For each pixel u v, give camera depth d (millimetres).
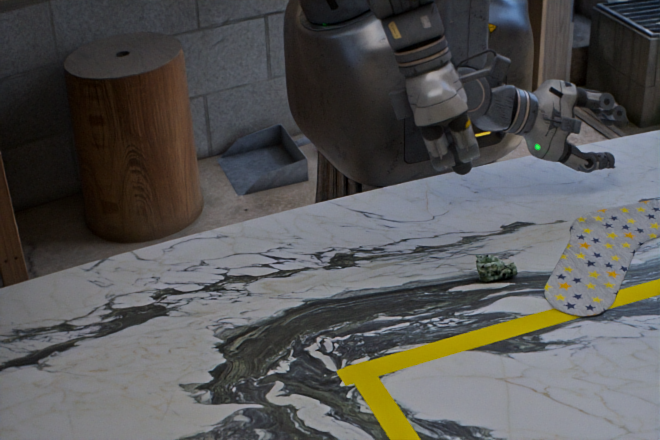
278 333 1188
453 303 1229
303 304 1228
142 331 1194
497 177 1448
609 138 3100
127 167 2542
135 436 1065
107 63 2450
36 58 2575
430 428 1074
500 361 1151
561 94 1323
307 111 1718
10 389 1121
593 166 1382
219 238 1335
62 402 1104
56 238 2712
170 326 1200
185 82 2556
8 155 2706
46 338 1187
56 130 2733
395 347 1169
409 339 1180
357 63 1537
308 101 1698
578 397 1108
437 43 1099
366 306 1225
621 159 1494
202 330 1194
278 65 2938
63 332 1195
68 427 1075
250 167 2963
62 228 2748
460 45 1263
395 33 1090
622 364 1149
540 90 1331
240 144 3009
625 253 1306
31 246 2687
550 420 1082
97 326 1202
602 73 3237
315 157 3005
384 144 1621
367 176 1668
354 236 1335
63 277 1278
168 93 2483
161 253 1312
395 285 1255
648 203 1398
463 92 1133
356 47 1530
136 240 2680
